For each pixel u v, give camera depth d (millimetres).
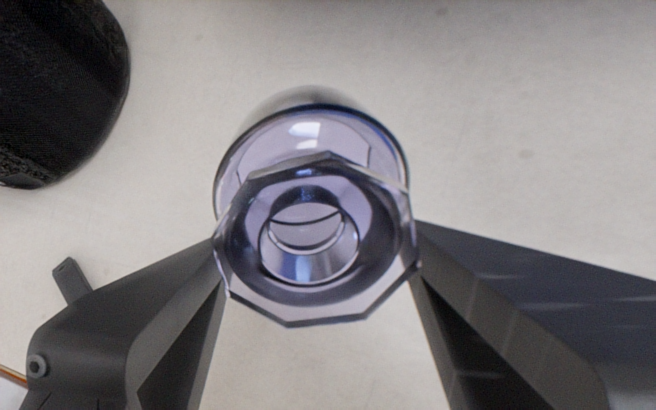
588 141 188
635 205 178
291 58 258
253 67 270
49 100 268
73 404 80
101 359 78
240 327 257
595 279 66
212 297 121
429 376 207
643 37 181
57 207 342
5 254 366
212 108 282
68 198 337
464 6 216
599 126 186
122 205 310
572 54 193
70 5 253
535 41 200
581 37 192
